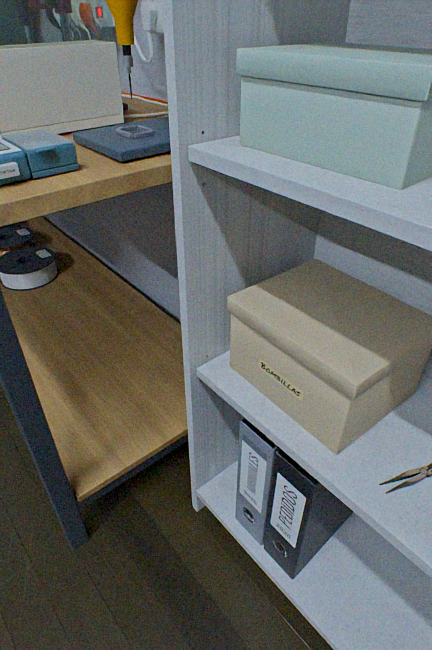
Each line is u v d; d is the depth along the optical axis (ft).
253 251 2.258
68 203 1.724
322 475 1.848
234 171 1.542
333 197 1.258
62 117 2.322
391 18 1.794
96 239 5.405
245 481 2.544
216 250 2.076
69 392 3.512
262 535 2.665
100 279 4.956
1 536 3.076
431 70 1.080
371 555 2.689
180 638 2.574
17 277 4.683
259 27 1.658
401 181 1.269
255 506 2.571
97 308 4.483
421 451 1.942
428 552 1.579
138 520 3.180
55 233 5.962
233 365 2.366
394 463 1.892
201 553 2.985
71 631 2.601
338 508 2.539
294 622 2.641
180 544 3.036
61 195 1.690
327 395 1.819
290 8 1.709
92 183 1.751
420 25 1.721
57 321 4.301
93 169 1.875
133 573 2.877
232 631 2.604
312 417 1.962
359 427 1.937
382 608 2.445
